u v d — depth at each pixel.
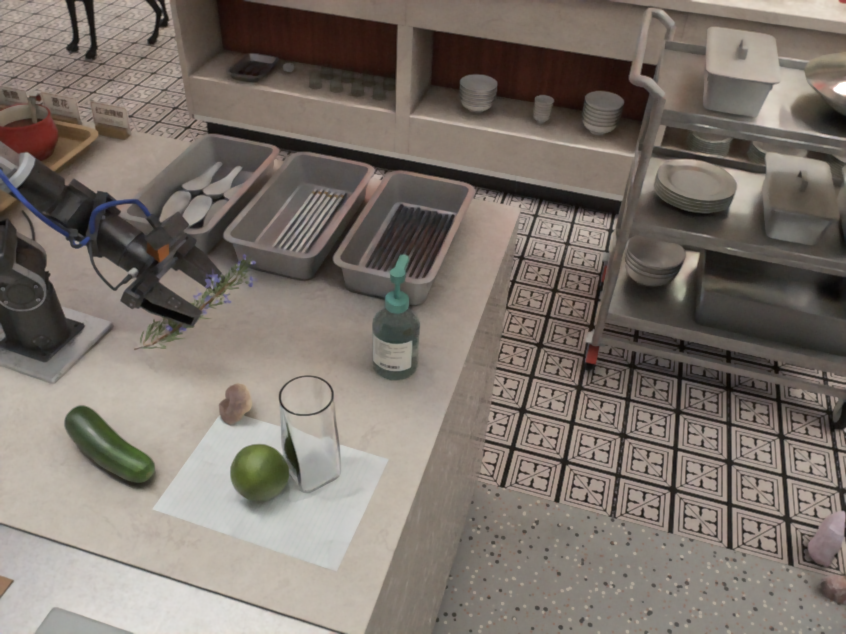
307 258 1.274
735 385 2.431
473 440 1.647
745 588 1.901
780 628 1.826
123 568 0.898
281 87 3.220
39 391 1.099
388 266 1.342
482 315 1.275
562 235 3.014
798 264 2.014
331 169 1.507
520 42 2.753
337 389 1.127
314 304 1.268
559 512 2.045
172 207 1.443
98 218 1.024
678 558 1.956
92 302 1.248
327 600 0.879
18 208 1.439
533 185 3.175
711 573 1.928
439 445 1.115
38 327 1.112
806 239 2.056
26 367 1.119
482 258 1.382
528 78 3.156
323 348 1.190
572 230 3.043
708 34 2.026
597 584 1.892
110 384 1.115
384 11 2.828
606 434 2.256
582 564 1.932
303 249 1.377
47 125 1.528
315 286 1.303
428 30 3.057
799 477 2.167
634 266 2.363
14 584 0.878
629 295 2.400
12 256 1.036
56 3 4.624
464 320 1.253
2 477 0.987
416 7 2.783
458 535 1.836
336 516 0.963
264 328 1.219
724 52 1.941
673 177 2.217
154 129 3.514
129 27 4.394
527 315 2.644
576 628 1.804
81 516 0.948
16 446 1.025
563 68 3.087
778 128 1.808
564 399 2.355
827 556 1.919
